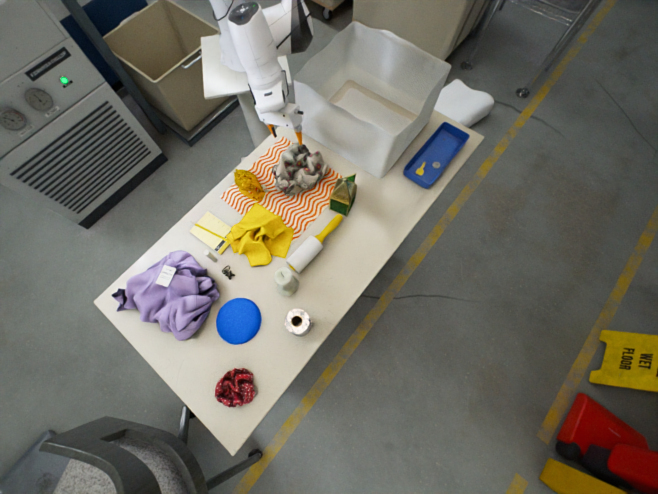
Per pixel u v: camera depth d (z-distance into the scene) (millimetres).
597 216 1768
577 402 1416
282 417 1472
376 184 916
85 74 1366
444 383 1495
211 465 1415
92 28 1447
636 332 1540
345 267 829
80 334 1654
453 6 1737
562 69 2172
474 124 2036
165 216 1889
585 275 1651
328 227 833
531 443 1393
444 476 1363
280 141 986
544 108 2058
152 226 1868
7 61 1146
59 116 1389
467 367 1516
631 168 1869
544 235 1741
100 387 1555
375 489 1357
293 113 717
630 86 2093
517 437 1403
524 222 1774
